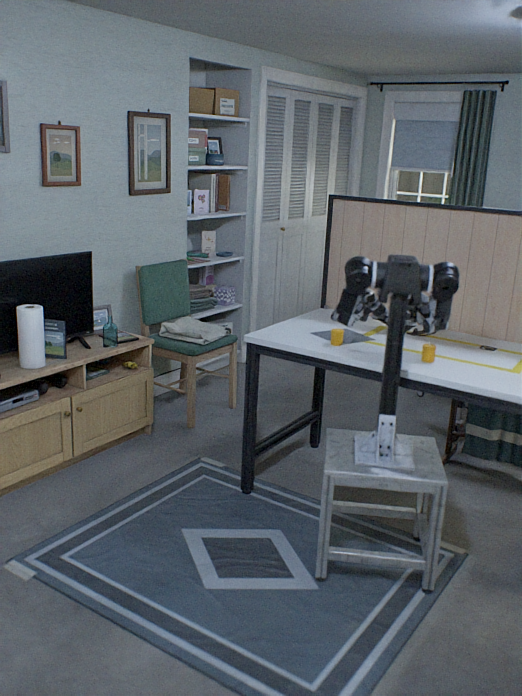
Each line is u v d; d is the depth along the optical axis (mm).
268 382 4858
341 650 2290
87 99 3579
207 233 5059
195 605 2477
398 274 2424
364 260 2474
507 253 3095
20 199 3361
